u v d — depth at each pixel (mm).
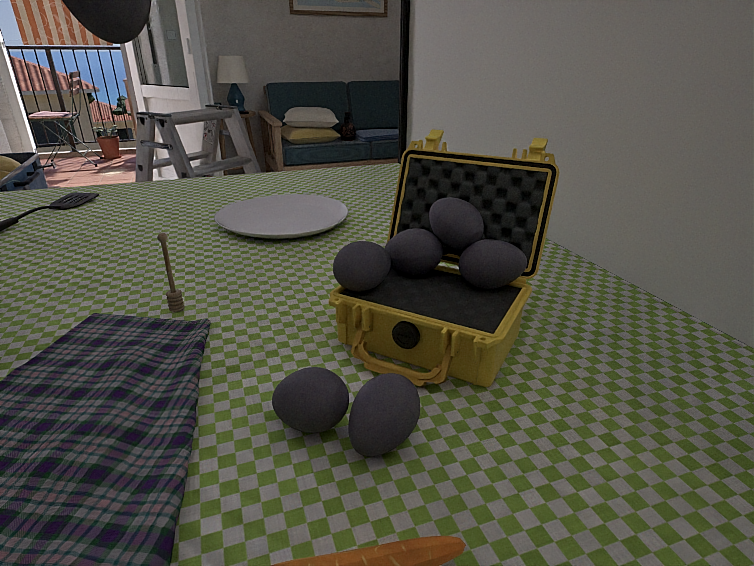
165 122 2093
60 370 526
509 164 594
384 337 547
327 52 3902
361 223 988
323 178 1332
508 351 560
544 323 629
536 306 671
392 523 363
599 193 772
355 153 3555
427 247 573
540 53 855
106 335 596
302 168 3447
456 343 486
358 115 3960
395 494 386
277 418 465
